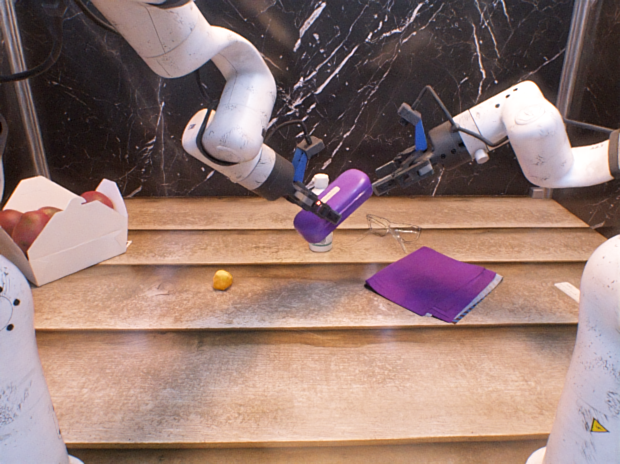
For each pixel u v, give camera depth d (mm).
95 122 1343
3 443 427
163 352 765
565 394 486
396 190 1449
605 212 1179
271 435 613
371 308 886
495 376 717
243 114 644
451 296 904
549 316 863
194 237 1169
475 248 1122
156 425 626
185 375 715
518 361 748
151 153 1384
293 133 1372
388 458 581
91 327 825
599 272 429
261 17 1247
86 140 1363
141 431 616
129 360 746
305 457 582
